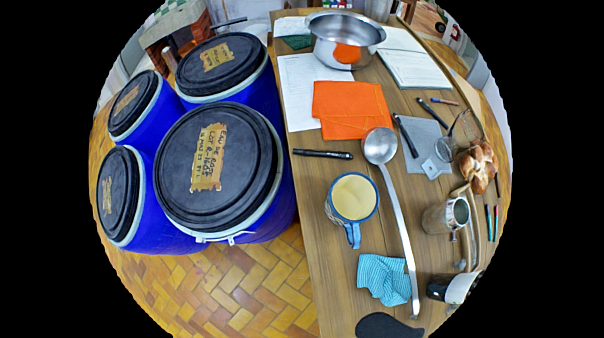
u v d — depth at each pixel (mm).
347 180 345
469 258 293
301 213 383
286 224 967
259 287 1066
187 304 979
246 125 558
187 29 1649
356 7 1782
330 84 491
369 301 310
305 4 1728
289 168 663
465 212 277
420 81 511
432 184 398
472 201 350
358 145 437
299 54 562
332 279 333
